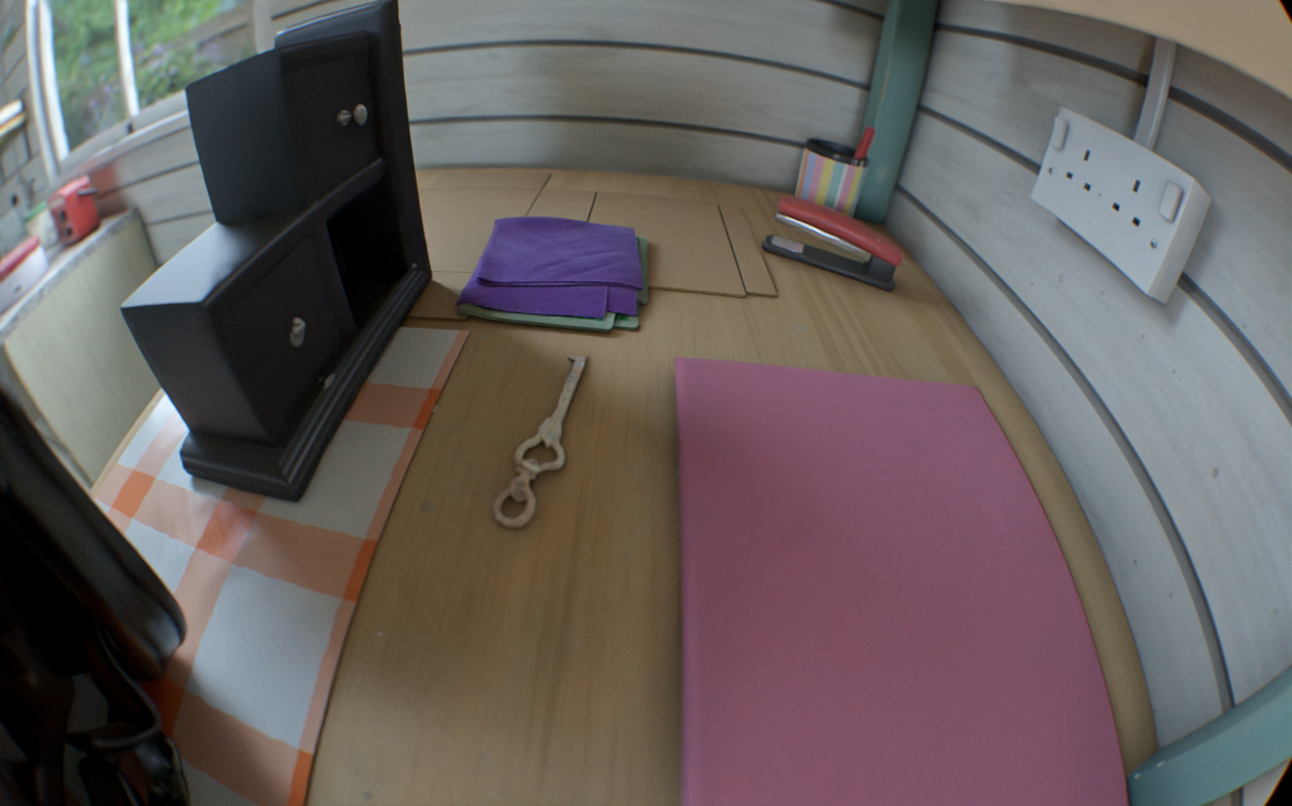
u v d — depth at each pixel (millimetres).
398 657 168
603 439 270
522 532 222
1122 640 157
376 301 321
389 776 129
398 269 356
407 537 213
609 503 239
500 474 247
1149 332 185
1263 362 83
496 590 198
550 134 668
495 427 271
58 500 75
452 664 170
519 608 193
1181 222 129
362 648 168
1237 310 102
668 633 190
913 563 200
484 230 459
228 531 193
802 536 213
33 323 412
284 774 116
